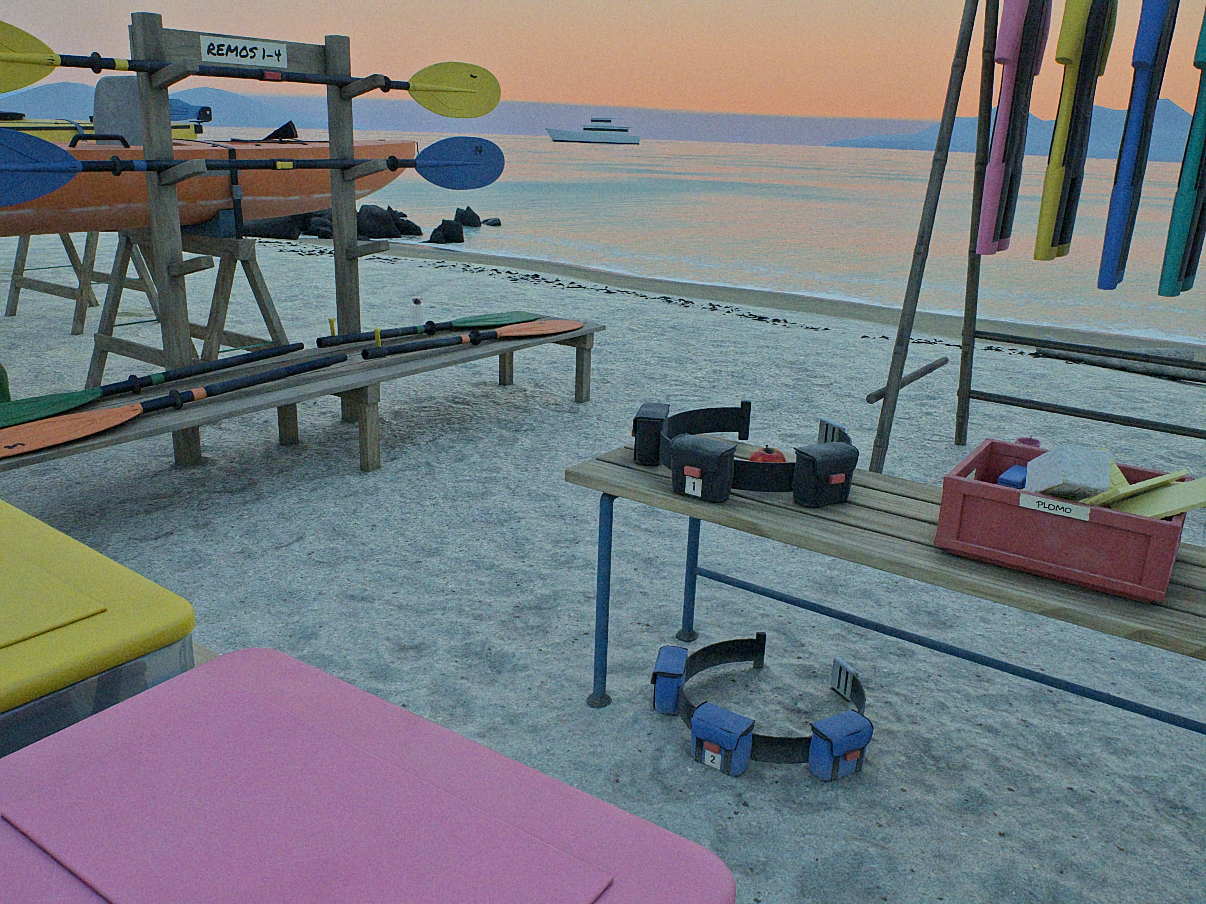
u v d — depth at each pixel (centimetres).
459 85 353.9
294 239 1161.8
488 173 376.4
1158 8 230.1
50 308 541.7
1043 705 185.0
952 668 197.4
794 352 491.9
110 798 26.1
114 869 23.6
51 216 288.8
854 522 151.0
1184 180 241.2
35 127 457.0
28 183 241.5
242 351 452.7
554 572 235.0
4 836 24.8
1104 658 203.1
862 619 180.8
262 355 294.3
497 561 239.9
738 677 191.6
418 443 328.2
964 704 184.7
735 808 153.7
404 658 194.3
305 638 200.4
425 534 254.4
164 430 237.5
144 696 31.2
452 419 356.9
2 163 235.3
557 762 163.6
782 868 141.1
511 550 246.6
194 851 24.4
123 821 25.3
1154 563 123.8
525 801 27.0
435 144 349.9
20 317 513.7
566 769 161.9
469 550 245.7
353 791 26.9
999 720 179.7
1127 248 273.6
